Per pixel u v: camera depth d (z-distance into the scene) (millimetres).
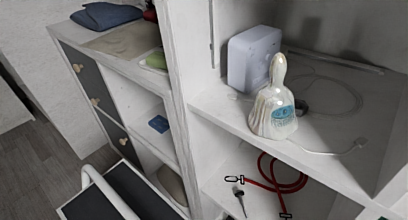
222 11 414
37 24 860
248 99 435
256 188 656
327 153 321
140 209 542
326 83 461
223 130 630
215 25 398
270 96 318
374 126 360
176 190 982
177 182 995
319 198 622
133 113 860
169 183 1014
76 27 799
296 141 345
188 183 688
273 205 614
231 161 736
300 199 623
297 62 536
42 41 894
